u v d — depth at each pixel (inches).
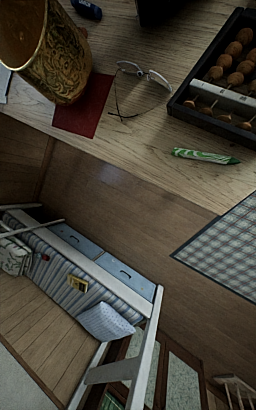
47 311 52.24
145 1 6.79
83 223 56.28
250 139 6.94
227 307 41.07
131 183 42.13
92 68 9.34
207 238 37.37
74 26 7.71
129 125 10.32
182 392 41.11
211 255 38.28
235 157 8.30
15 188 51.54
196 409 39.06
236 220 33.29
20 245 46.14
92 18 9.26
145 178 11.01
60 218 61.54
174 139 9.36
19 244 46.33
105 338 37.73
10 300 50.54
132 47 8.82
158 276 48.35
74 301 47.22
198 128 8.64
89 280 40.69
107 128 11.10
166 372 43.72
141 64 8.88
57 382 38.28
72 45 7.77
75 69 8.59
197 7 7.15
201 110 7.57
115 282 42.07
